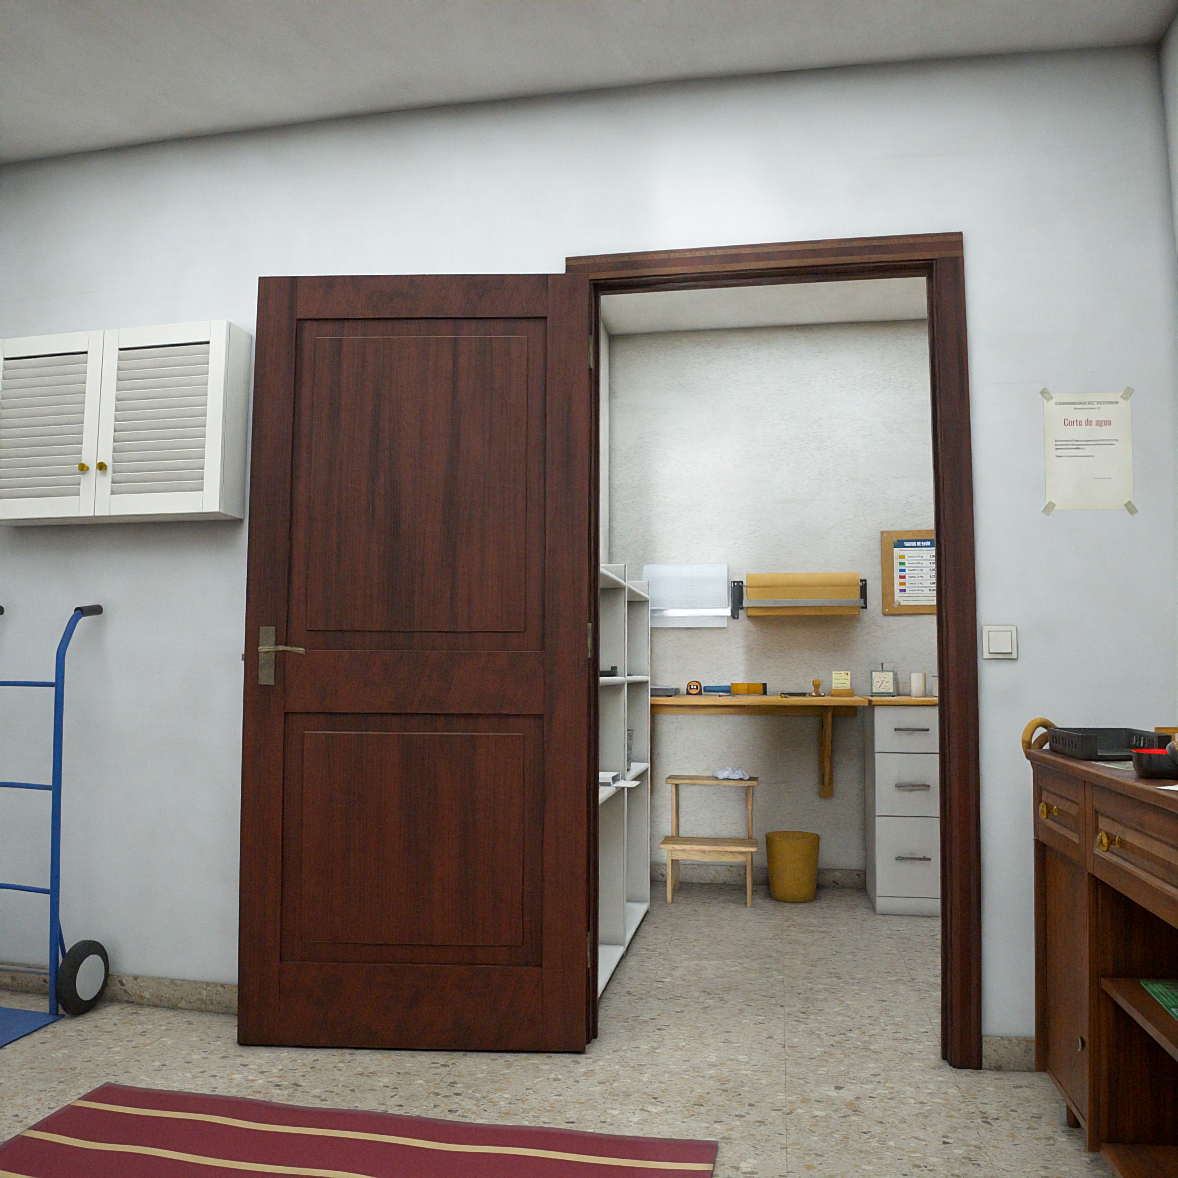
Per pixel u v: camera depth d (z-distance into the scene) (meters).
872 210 2.622
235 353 2.849
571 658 2.595
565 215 2.783
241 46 2.582
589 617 2.678
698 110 2.735
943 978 2.475
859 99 2.652
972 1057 2.397
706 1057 2.496
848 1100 2.230
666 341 4.853
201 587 2.905
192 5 2.408
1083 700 2.428
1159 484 2.433
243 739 2.593
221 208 2.996
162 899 2.851
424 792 2.578
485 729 2.594
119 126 2.964
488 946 2.550
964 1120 2.114
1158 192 2.486
